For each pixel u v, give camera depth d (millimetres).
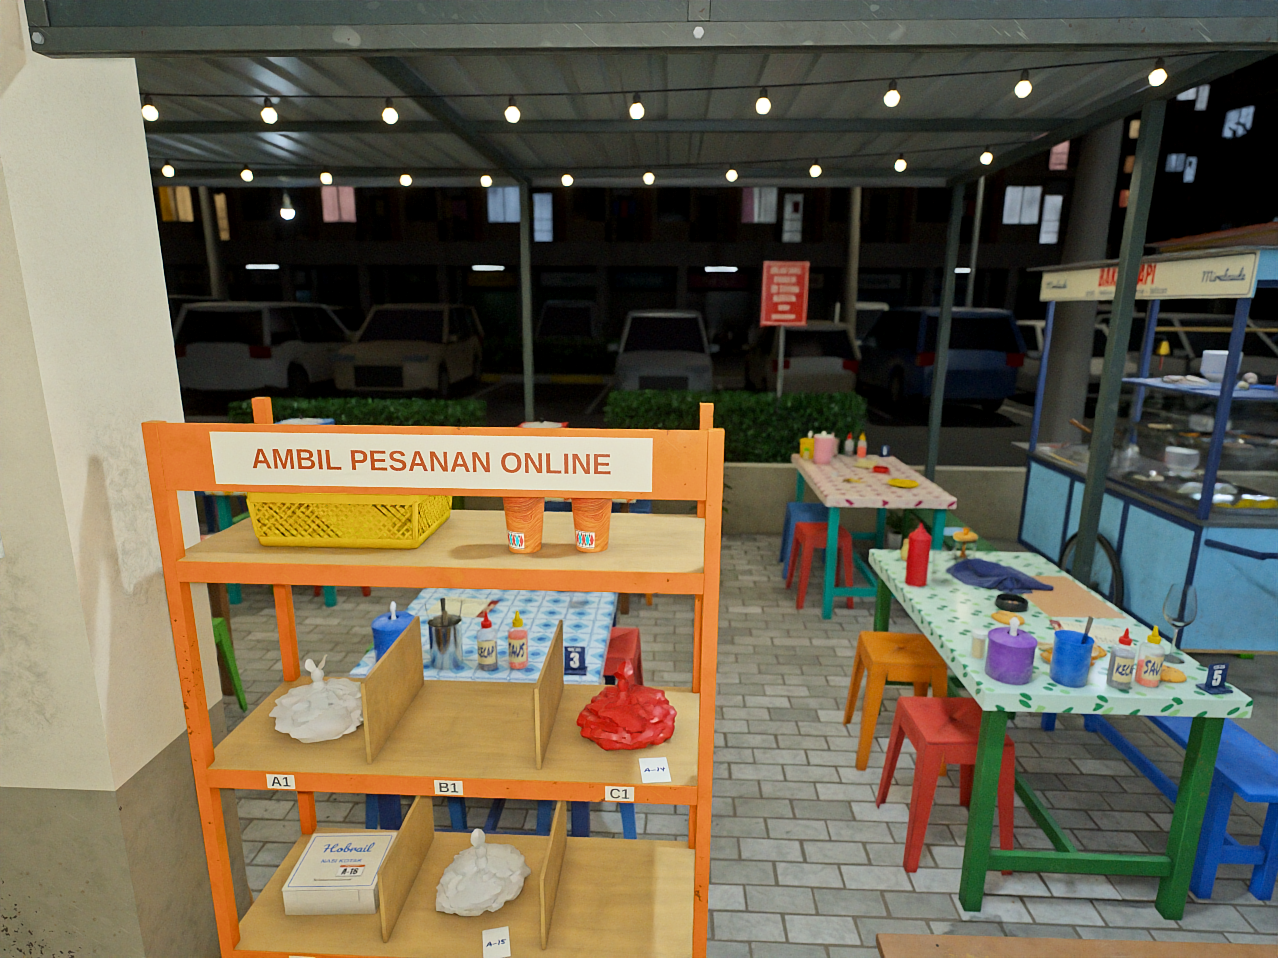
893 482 4328
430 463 1155
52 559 1135
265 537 1279
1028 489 4750
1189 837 2092
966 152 4602
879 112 3679
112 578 1214
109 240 1194
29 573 1143
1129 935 2109
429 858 1629
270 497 1254
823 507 4900
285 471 1168
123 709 1244
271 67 3096
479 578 1193
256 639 3927
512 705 1518
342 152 4745
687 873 1591
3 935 1310
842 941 2081
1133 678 2059
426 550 1274
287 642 1589
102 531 1191
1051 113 3673
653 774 1295
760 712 3256
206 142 4554
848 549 4312
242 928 1443
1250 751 2236
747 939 2085
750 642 3934
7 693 1194
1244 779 2102
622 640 2926
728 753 2955
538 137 4281
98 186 1170
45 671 1182
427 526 1322
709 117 3800
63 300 1106
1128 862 2134
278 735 1407
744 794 2705
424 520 1303
